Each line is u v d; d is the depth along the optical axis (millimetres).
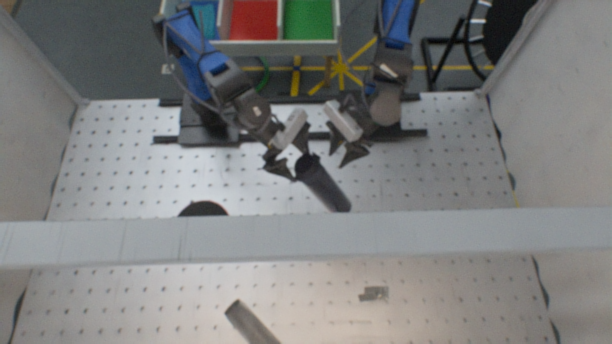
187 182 1202
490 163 1229
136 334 1009
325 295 1052
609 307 822
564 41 948
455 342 999
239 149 1254
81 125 1296
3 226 313
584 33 887
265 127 721
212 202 1161
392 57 743
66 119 1291
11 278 1008
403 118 1306
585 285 909
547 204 1039
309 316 1028
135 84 2346
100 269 1084
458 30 1927
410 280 1069
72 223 314
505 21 1893
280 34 1934
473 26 2552
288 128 735
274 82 2350
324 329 1014
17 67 1071
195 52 803
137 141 1268
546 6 996
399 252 303
